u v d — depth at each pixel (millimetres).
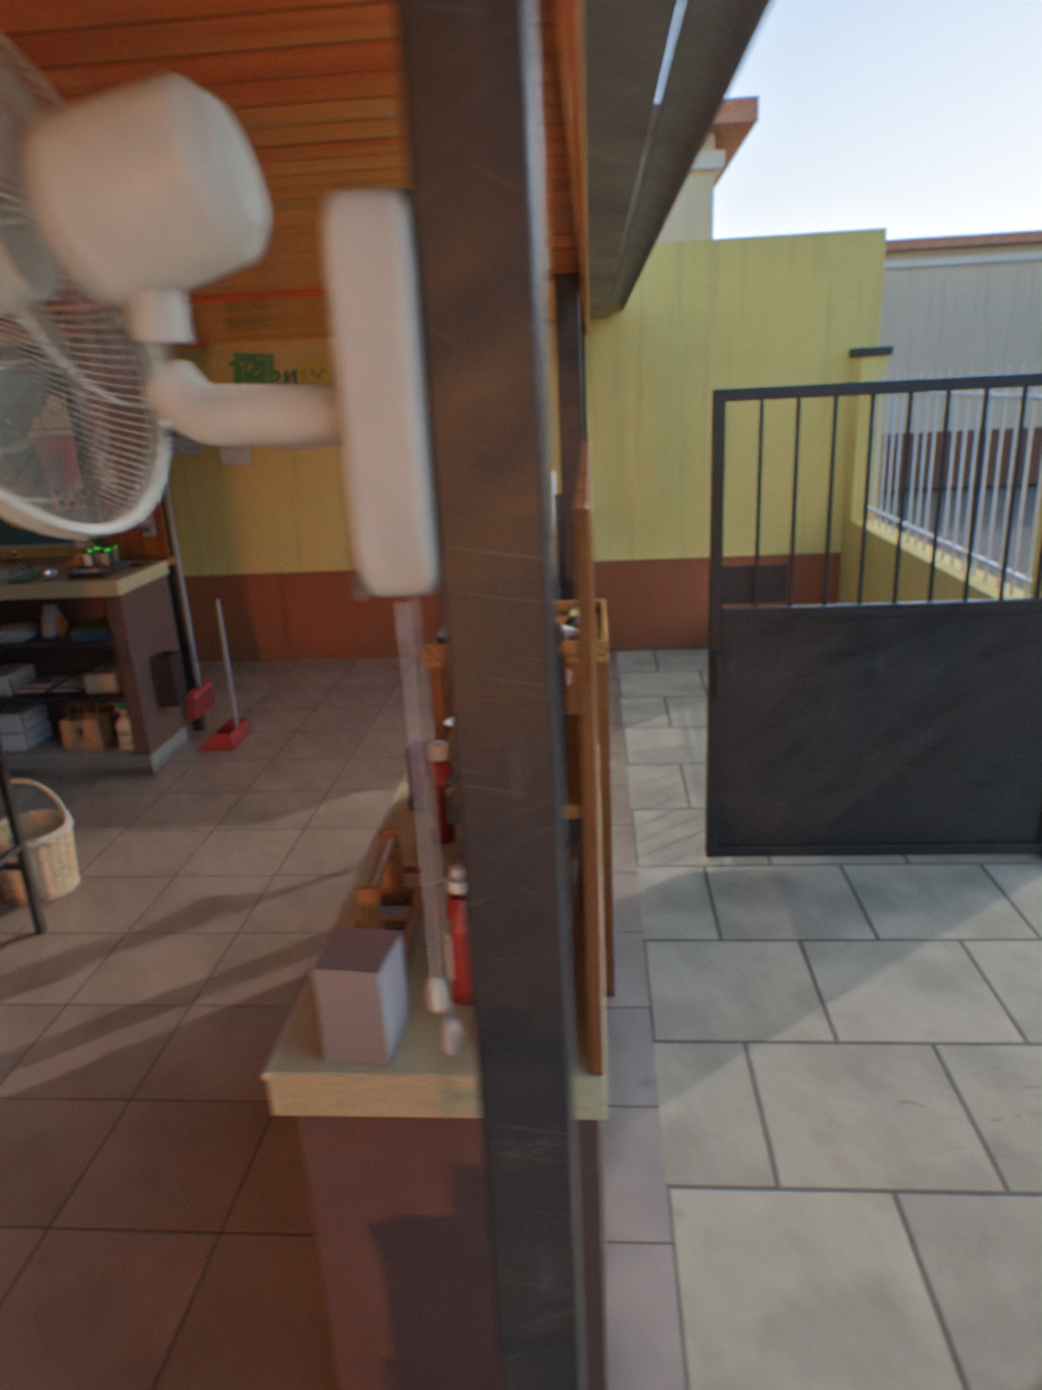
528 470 634
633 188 1857
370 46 964
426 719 5260
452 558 657
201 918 3356
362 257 589
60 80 1015
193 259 617
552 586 682
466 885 741
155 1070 2603
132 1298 1942
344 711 5464
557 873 732
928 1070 2453
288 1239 2059
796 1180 2141
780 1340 1790
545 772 705
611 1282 1922
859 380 5545
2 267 625
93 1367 1807
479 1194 1296
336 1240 1343
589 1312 1352
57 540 6423
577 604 1009
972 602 3117
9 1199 2202
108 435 4695
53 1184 2238
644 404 5859
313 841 3891
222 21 880
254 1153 2299
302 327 4854
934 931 3051
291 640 6534
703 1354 1771
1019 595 3752
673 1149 2245
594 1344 1372
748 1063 2512
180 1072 2590
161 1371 1793
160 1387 1764
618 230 2371
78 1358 1825
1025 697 3226
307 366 5893
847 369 5707
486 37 555
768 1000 2759
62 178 578
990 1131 2249
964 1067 2457
